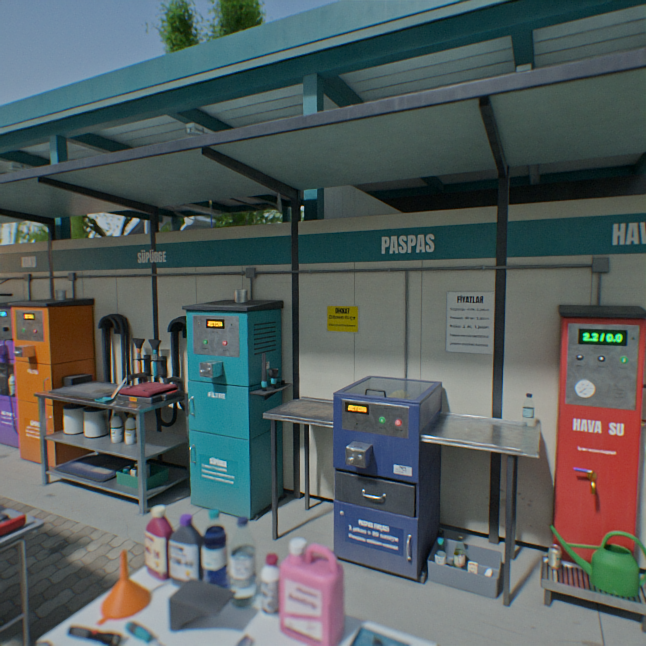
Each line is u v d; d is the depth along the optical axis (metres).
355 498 2.639
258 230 3.560
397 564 2.552
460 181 7.491
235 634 1.259
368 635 1.242
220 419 3.275
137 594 1.365
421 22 3.003
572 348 2.414
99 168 2.940
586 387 2.382
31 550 2.874
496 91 1.749
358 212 4.214
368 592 2.469
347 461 2.488
